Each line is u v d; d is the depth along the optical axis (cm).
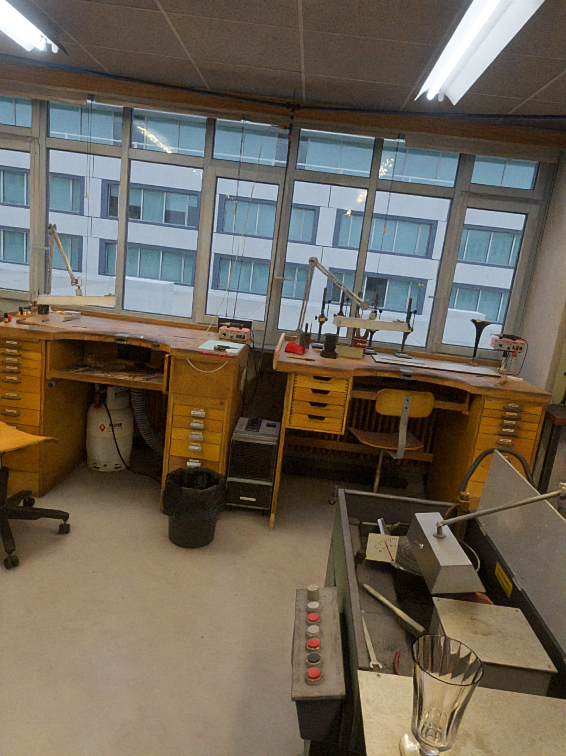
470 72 255.3
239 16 245.4
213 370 300.7
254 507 326.0
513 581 122.4
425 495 389.1
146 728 179.2
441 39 243.0
